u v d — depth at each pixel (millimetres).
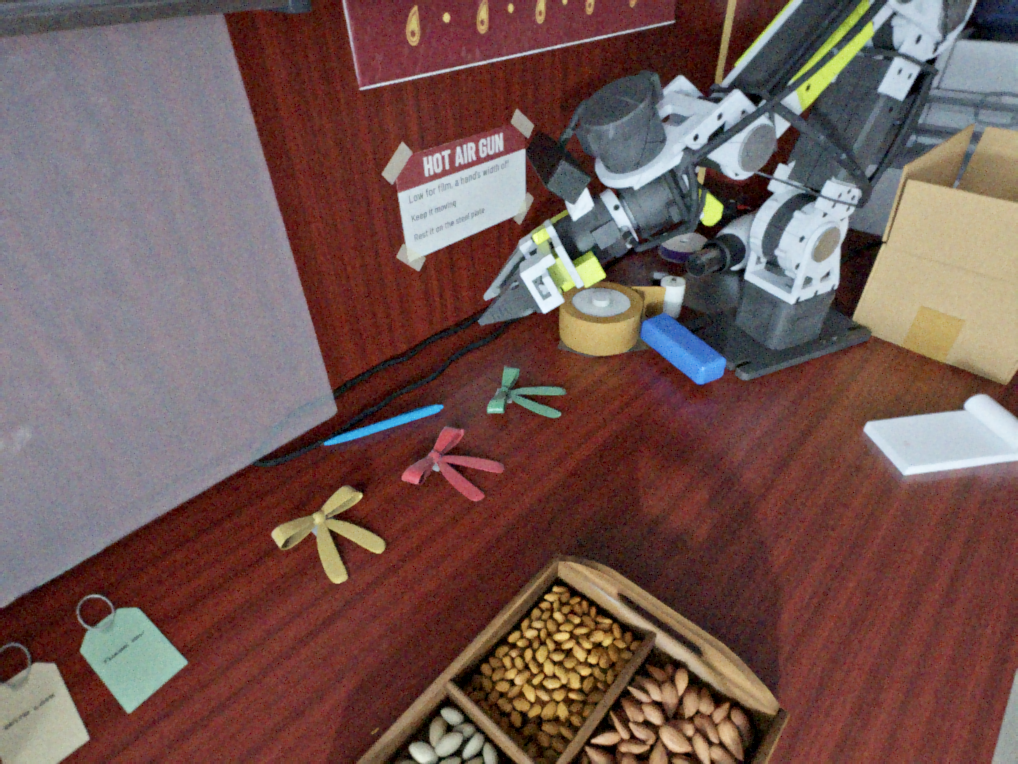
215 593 485
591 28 567
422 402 674
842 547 504
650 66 884
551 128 780
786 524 525
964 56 1870
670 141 479
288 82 508
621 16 591
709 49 986
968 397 655
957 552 497
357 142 581
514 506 549
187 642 451
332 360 673
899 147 627
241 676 430
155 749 392
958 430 597
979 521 522
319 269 610
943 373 691
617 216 517
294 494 568
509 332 786
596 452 602
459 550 512
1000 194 783
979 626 445
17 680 431
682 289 770
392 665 433
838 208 614
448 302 776
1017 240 592
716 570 489
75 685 428
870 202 1500
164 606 476
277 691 420
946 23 529
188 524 542
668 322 718
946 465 567
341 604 474
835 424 626
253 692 420
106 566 508
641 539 516
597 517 536
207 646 449
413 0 421
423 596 477
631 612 427
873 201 1495
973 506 535
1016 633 440
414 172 646
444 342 771
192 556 514
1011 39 1814
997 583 473
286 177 543
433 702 387
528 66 704
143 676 431
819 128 611
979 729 389
